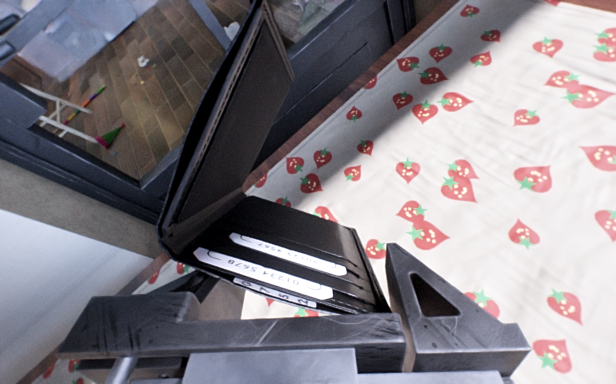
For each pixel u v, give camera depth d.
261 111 0.153
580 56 0.375
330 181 0.449
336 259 0.142
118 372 0.074
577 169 0.323
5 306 0.566
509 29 0.436
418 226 0.366
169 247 0.106
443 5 0.513
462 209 0.353
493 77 0.412
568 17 0.405
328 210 0.428
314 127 0.513
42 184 0.559
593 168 0.317
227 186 0.164
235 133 0.127
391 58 0.509
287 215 0.188
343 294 0.116
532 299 0.290
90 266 0.606
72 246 0.555
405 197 0.389
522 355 0.087
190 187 0.110
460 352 0.087
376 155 0.436
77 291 0.631
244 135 0.143
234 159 0.148
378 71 0.509
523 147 0.356
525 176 0.341
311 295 0.107
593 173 0.315
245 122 0.133
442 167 0.386
